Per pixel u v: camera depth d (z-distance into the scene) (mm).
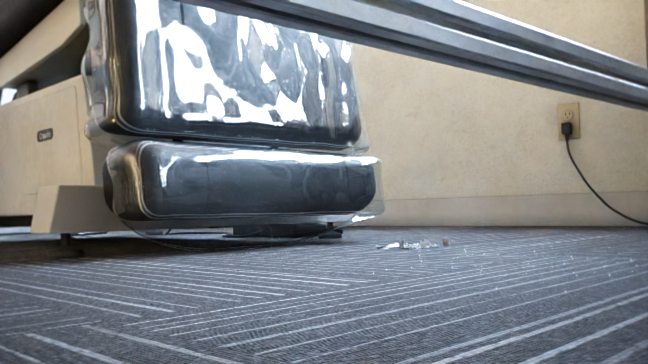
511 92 2150
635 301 431
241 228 1680
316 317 396
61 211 1007
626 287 504
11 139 1428
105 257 1005
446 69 2336
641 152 1856
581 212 1973
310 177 1193
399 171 2481
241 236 1633
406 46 452
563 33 2026
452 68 2317
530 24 2106
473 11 471
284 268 740
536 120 2086
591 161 1957
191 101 1065
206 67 1101
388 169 2520
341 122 1331
